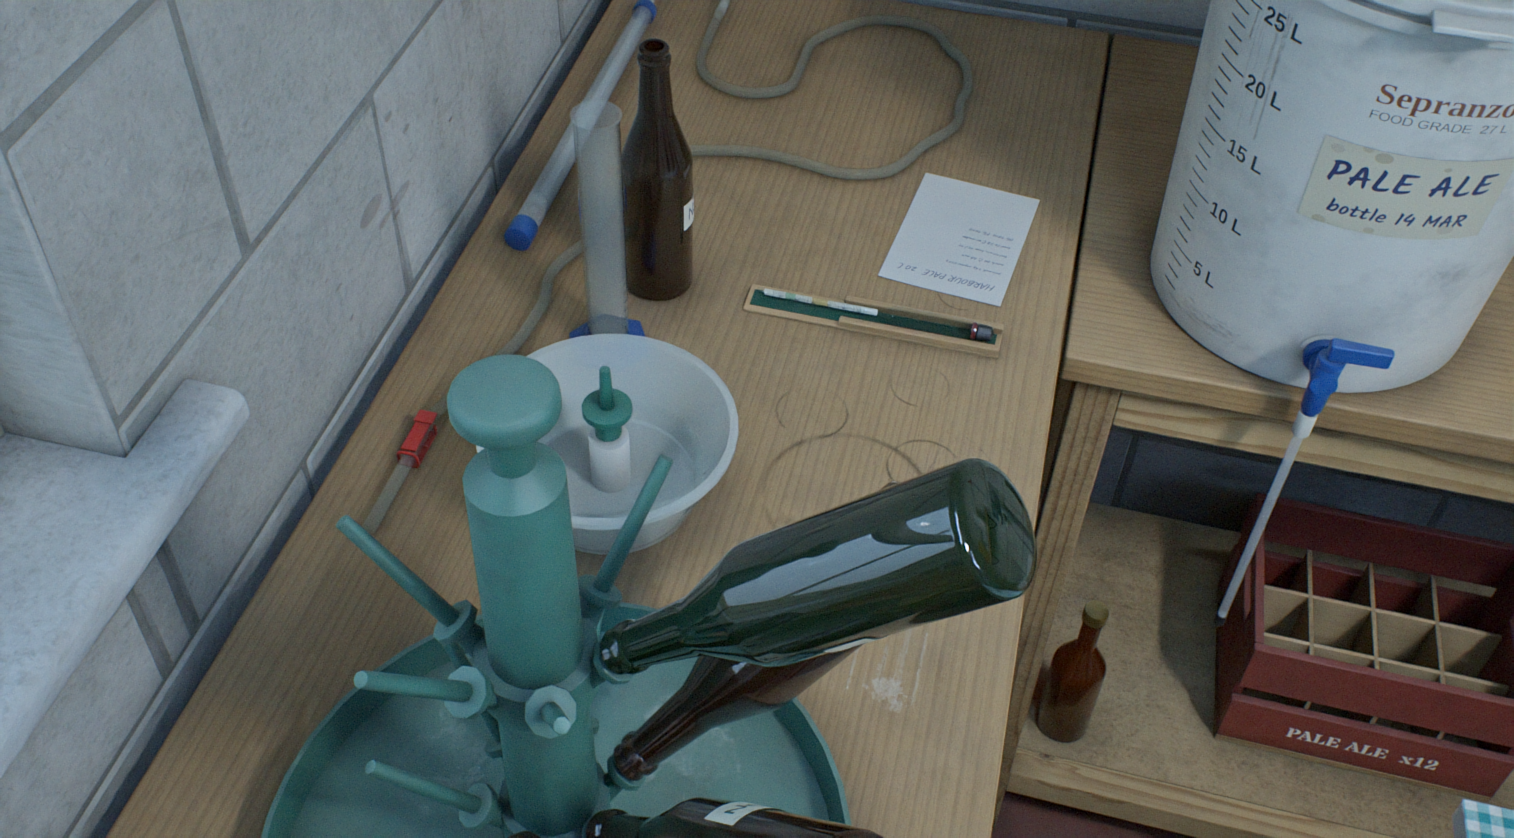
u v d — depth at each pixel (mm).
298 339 1221
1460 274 1273
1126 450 2299
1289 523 2045
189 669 1153
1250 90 1228
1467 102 1131
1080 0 1799
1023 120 1663
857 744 1102
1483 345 1427
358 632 1159
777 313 1425
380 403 1329
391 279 1379
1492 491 1422
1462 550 2002
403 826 1041
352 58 1220
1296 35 1165
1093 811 1969
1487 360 1413
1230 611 2051
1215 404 1398
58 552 951
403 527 1232
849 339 1407
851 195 1561
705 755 1085
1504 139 1158
